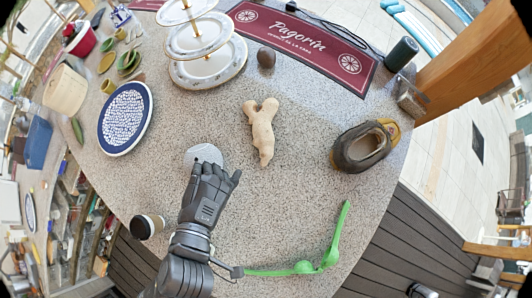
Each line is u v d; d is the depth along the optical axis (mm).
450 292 1049
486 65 156
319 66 529
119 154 452
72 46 438
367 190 462
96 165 473
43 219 413
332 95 514
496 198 1272
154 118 502
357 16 1770
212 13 431
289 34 555
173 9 316
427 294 860
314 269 399
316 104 508
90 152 482
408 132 495
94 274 1007
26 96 1083
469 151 1436
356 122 499
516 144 1171
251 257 431
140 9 625
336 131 493
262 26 563
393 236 1288
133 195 458
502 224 1137
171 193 461
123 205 451
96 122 504
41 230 398
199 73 516
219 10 592
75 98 475
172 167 474
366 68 533
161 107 508
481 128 1512
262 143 441
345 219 449
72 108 483
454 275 1110
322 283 414
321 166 475
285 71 528
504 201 1124
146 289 239
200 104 508
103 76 544
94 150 483
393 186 463
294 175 471
